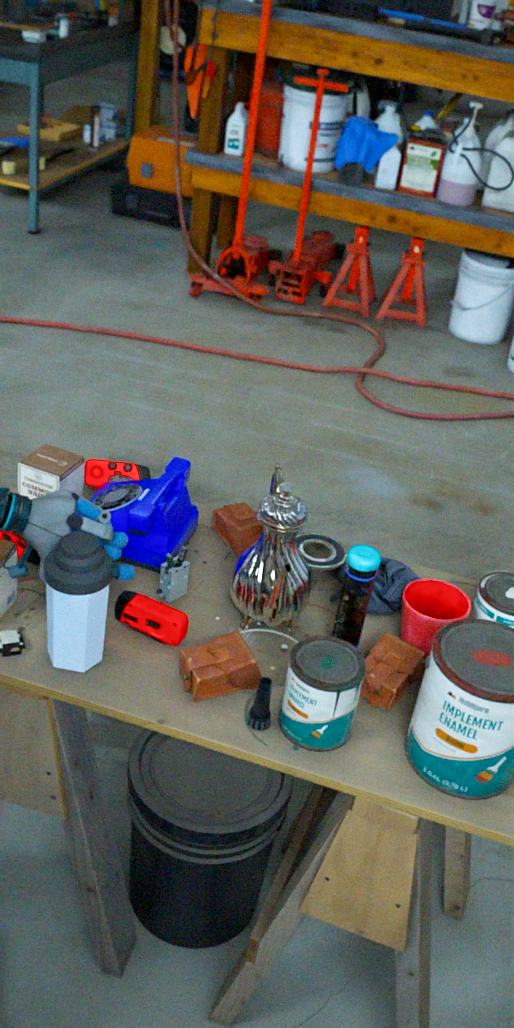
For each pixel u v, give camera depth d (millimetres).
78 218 5410
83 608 1437
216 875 1826
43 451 1809
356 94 4451
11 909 1982
